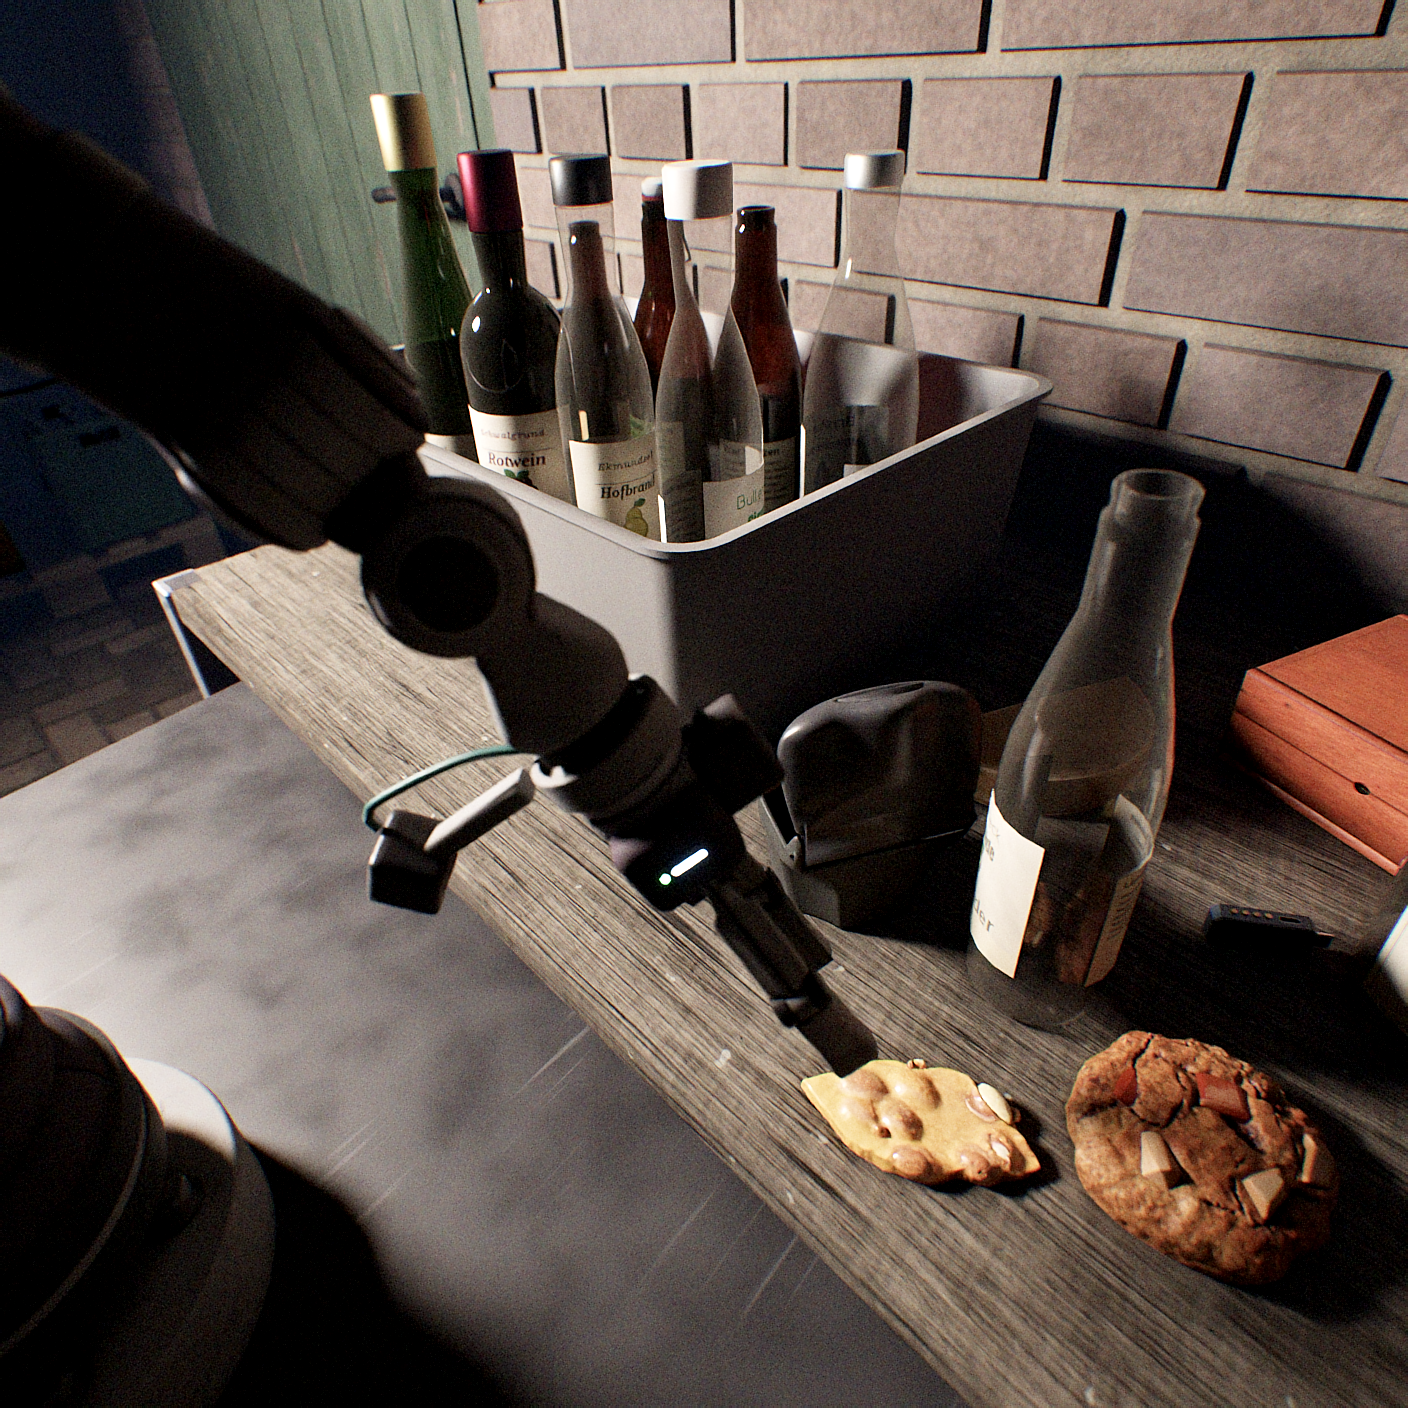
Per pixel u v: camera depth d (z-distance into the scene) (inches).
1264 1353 11.65
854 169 20.37
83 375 7.34
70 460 94.42
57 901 21.10
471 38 41.18
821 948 13.41
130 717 82.99
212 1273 12.75
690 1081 15.07
